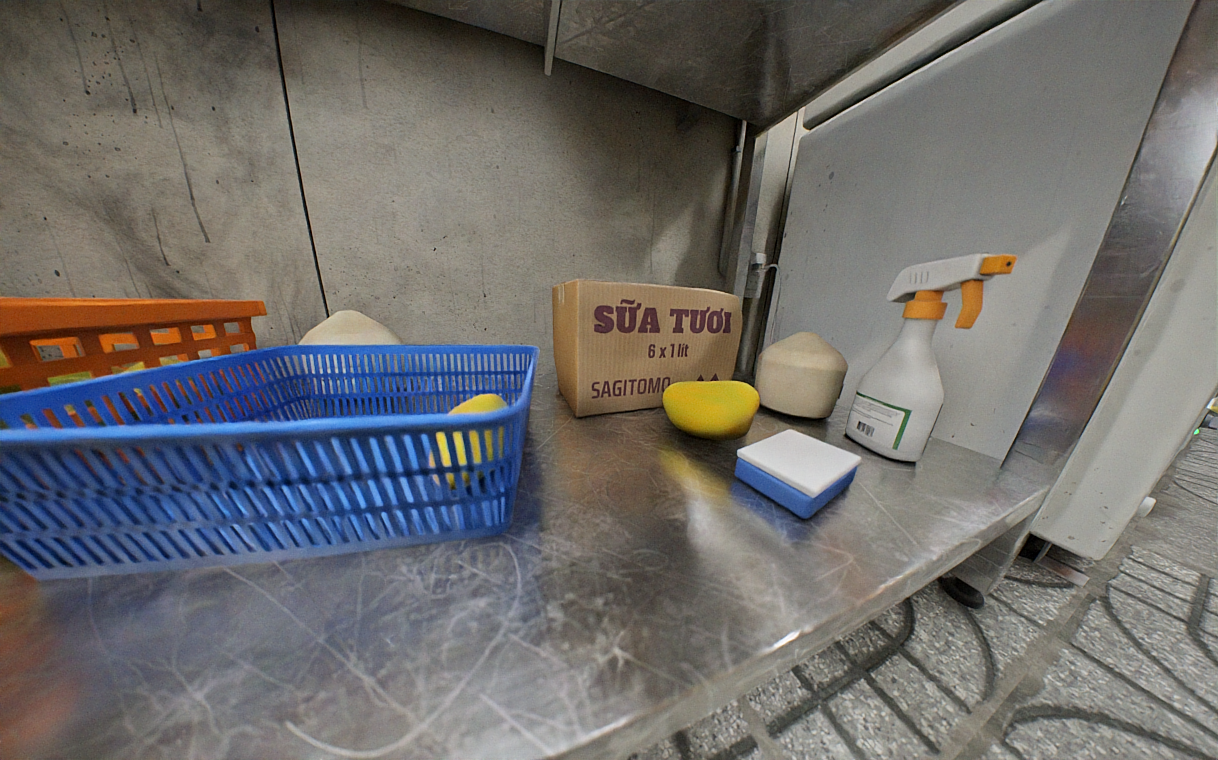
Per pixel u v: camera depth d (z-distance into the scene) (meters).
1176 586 0.318
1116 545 0.390
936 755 0.194
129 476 0.114
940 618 0.296
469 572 0.154
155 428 0.107
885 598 0.155
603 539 0.182
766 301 0.822
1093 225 0.289
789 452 0.247
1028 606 0.305
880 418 0.303
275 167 0.416
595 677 0.112
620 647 0.123
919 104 0.427
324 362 0.312
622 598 0.145
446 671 0.110
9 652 0.095
